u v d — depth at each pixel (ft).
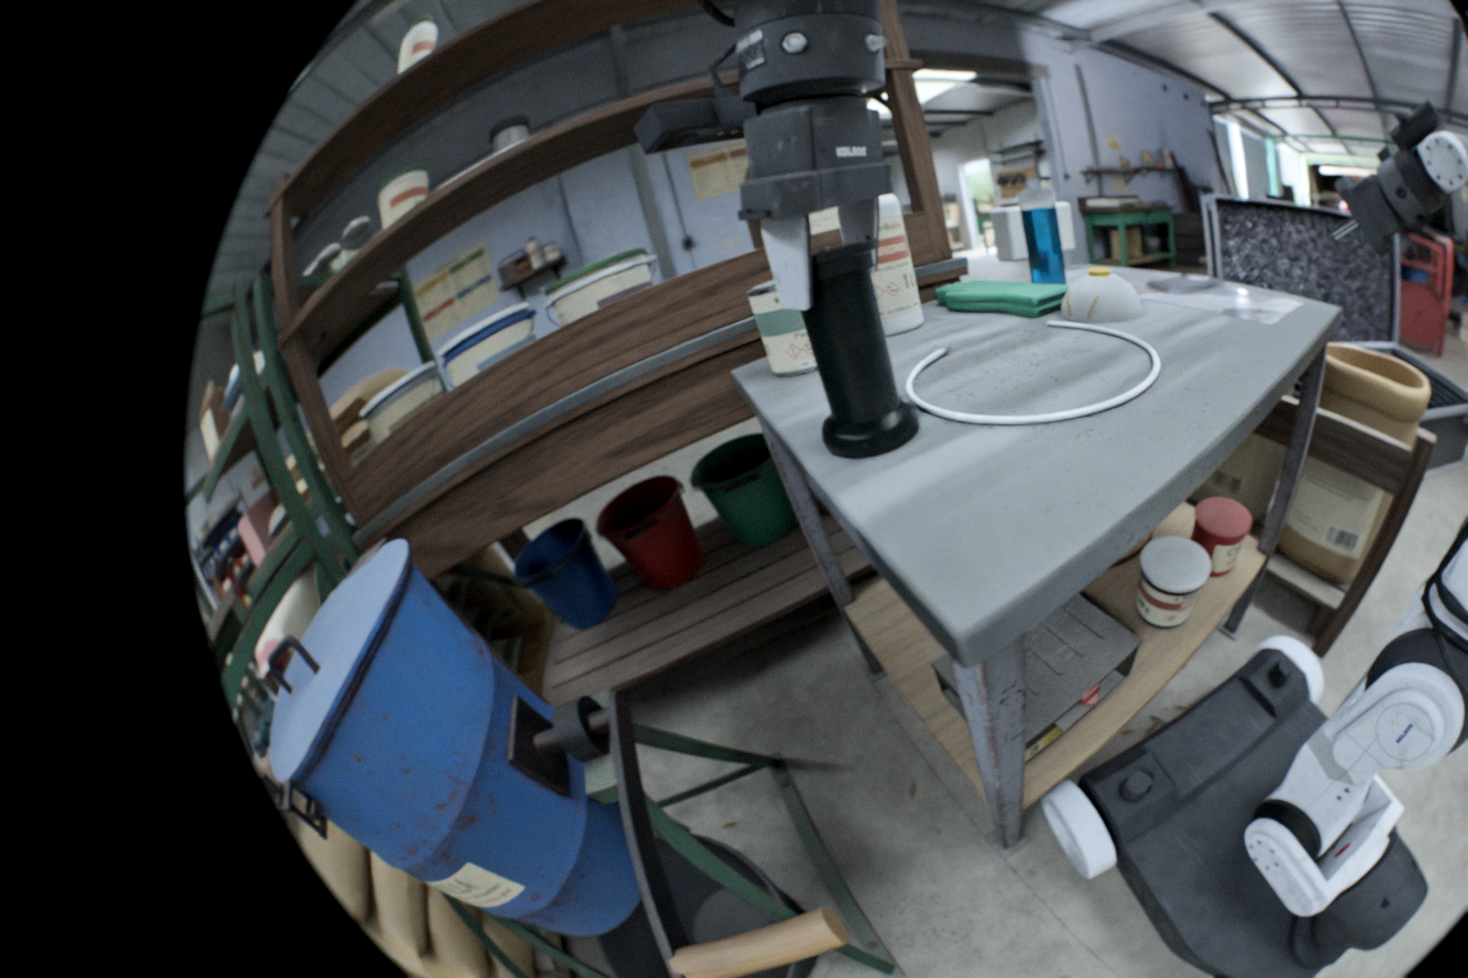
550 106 5.620
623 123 1.578
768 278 2.234
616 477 2.193
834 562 2.702
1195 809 1.463
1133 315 1.609
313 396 0.825
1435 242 8.279
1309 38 5.613
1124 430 0.922
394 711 0.391
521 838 0.568
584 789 0.921
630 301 1.904
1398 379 1.781
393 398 1.361
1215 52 9.906
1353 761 0.599
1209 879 1.089
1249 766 1.526
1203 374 1.084
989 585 0.638
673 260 8.999
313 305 0.654
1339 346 2.143
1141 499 0.720
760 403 1.558
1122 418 0.968
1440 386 3.055
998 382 1.281
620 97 6.430
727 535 4.195
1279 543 2.786
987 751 0.982
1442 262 4.269
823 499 1.043
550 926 0.505
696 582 3.643
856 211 0.936
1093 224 14.431
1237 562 2.372
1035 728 1.602
